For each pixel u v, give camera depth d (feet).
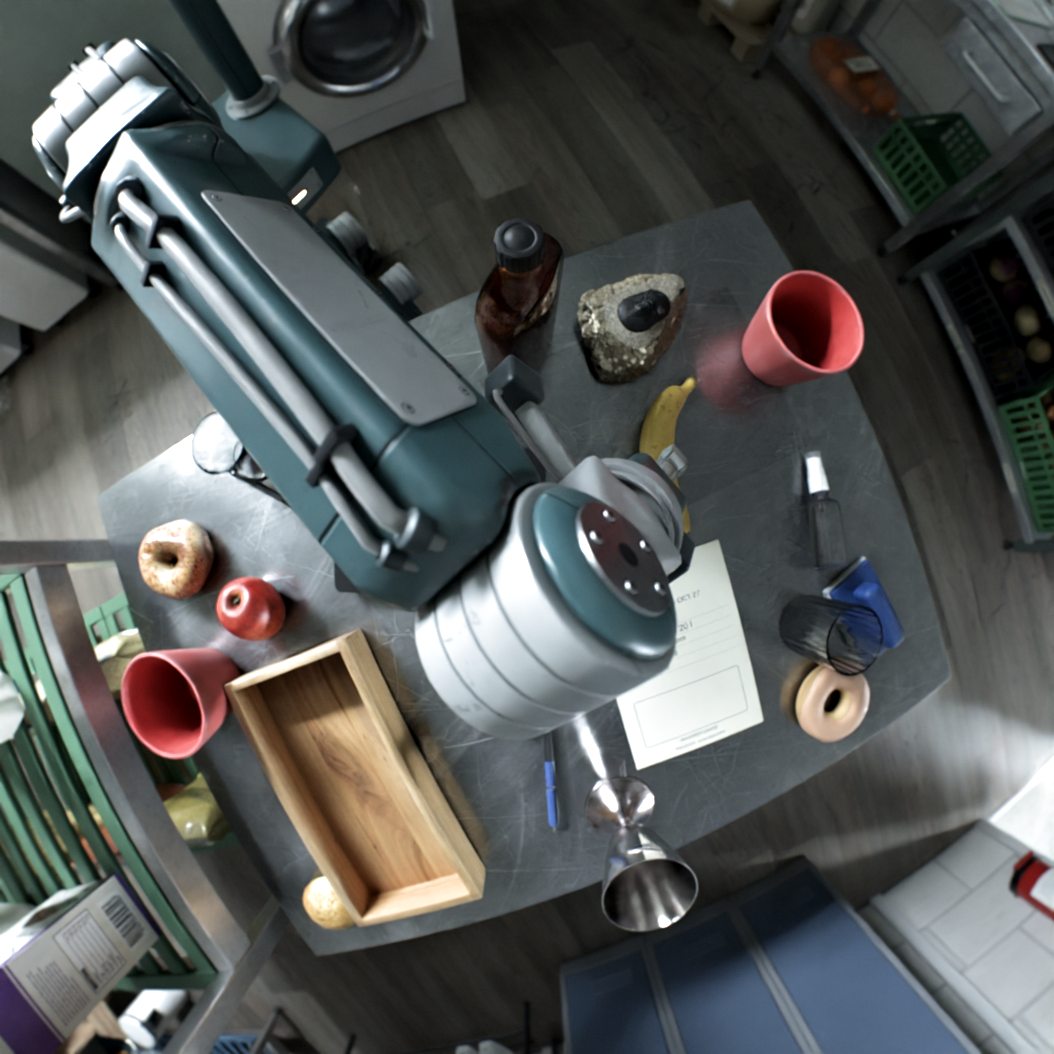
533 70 4.684
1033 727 4.184
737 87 4.676
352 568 0.468
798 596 1.536
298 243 0.498
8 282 3.323
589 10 4.762
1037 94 1.973
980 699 4.225
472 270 4.517
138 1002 3.435
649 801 1.479
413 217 4.558
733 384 1.579
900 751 4.207
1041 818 4.089
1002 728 4.195
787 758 1.501
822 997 2.463
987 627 4.277
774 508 1.554
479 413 0.530
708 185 4.576
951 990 2.508
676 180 4.579
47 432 4.458
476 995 4.058
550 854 1.486
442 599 0.482
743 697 1.509
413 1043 3.997
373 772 1.472
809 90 4.063
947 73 3.397
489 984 4.070
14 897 1.142
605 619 0.396
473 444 0.477
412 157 4.607
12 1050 0.467
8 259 3.113
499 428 0.538
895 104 3.990
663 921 1.029
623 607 0.412
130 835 1.172
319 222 3.519
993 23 1.875
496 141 4.614
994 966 2.435
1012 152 2.444
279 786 1.338
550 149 4.605
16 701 1.160
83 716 1.197
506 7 4.768
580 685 0.409
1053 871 2.598
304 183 1.805
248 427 0.463
